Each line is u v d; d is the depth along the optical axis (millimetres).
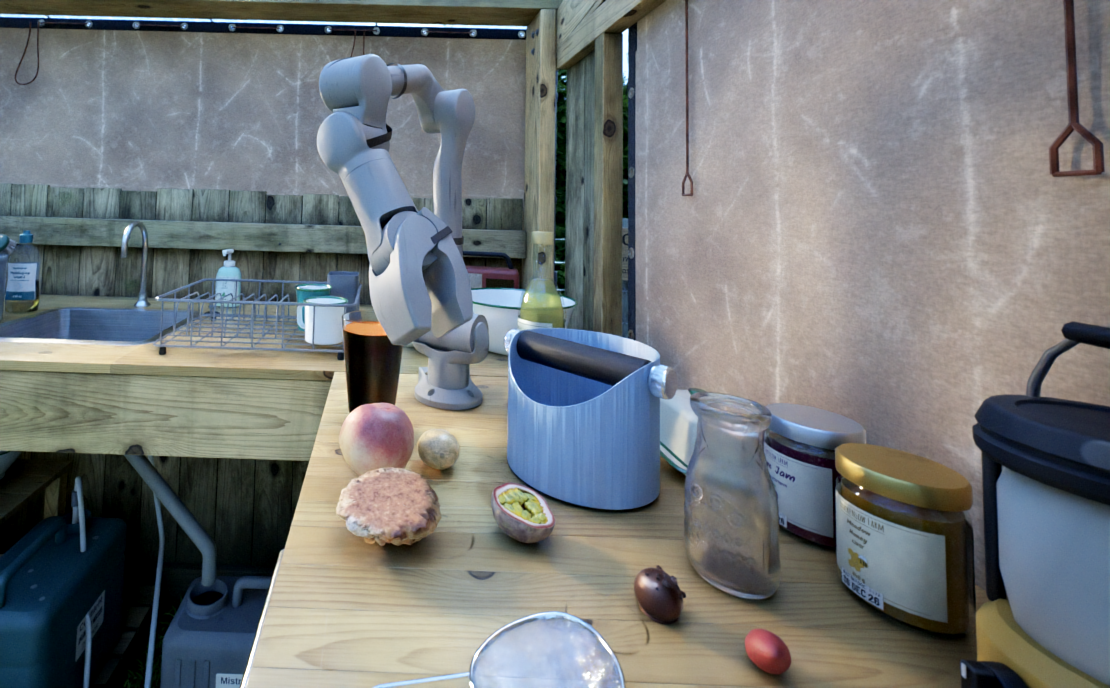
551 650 336
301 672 314
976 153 466
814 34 645
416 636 344
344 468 565
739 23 783
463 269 525
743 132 767
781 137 694
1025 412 289
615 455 494
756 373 728
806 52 657
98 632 1183
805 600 386
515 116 1631
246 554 1538
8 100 1657
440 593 383
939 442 490
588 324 1255
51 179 1641
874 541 375
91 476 1555
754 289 736
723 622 363
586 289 1273
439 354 770
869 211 566
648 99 1045
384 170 565
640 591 369
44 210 1600
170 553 1541
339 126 580
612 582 400
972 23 472
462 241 784
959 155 480
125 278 1585
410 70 685
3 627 980
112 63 1657
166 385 914
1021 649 278
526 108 1582
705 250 850
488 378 890
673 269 940
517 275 1379
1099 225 386
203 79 1651
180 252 1589
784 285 682
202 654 1042
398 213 546
